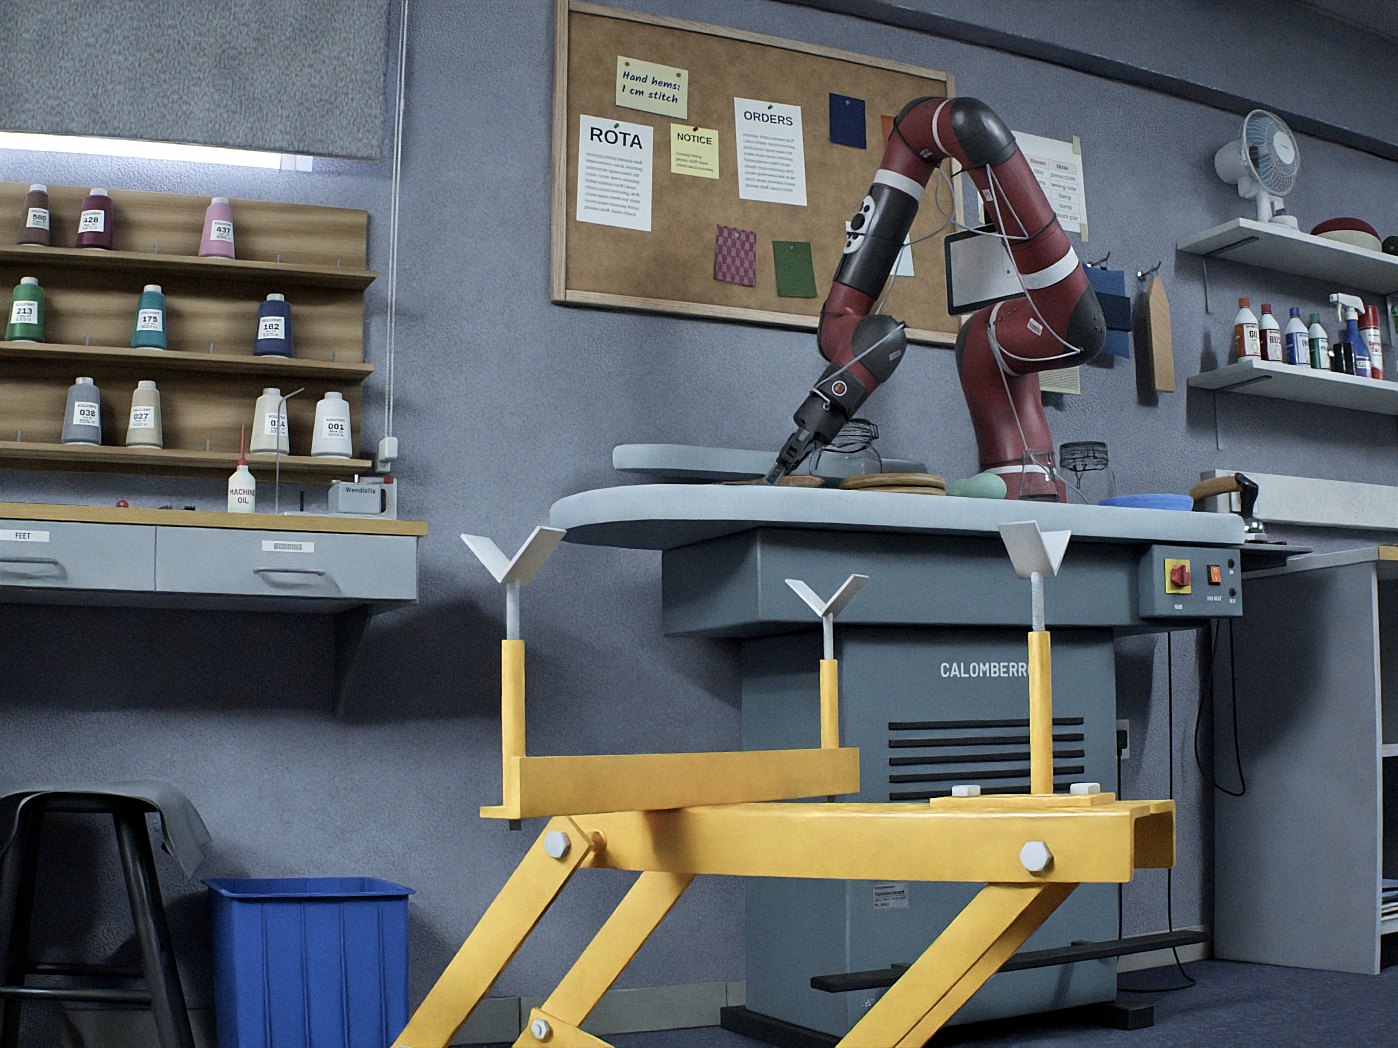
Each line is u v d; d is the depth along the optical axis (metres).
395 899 2.377
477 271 2.868
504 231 2.898
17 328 2.424
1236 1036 2.501
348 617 2.593
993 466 2.900
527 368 2.888
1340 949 3.051
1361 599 3.075
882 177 2.739
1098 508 2.695
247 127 2.653
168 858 2.518
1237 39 3.686
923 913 2.574
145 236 2.603
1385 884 3.125
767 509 2.434
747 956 2.813
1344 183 3.908
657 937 2.867
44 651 2.471
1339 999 2.737
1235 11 3.699
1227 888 3.381
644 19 3.047
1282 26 3.772
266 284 2.686
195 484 2.611
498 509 2.835
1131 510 2.726
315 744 2.649
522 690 1.180
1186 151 3.658
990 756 2.657
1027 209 2.632
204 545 2.337
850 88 3.242
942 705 2.633
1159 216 3.589
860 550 2.552
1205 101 3.704
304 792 2.631
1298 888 3.181
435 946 2.693
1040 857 1.120
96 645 2.510
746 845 1.268
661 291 3.003
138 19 2.587
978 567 2.645
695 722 2.948
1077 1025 2.725
